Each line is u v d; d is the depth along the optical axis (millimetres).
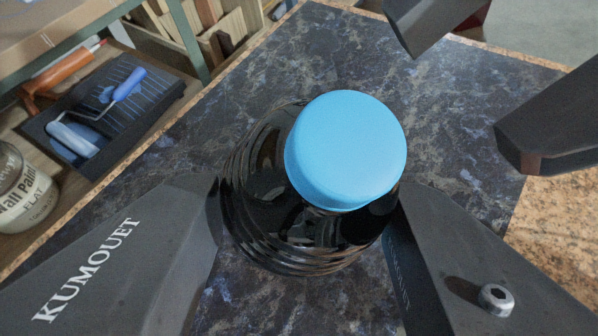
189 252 87
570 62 1699
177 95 1045
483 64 739
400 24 119
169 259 77
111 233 85
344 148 68
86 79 1082
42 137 1042
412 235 90
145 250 80
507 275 78
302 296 505
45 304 66
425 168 608
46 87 1147
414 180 596
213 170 650
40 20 658
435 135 646
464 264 80
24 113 1118
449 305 70
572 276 487
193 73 1293
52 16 662
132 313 65
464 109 674
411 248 90
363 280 510
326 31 857
